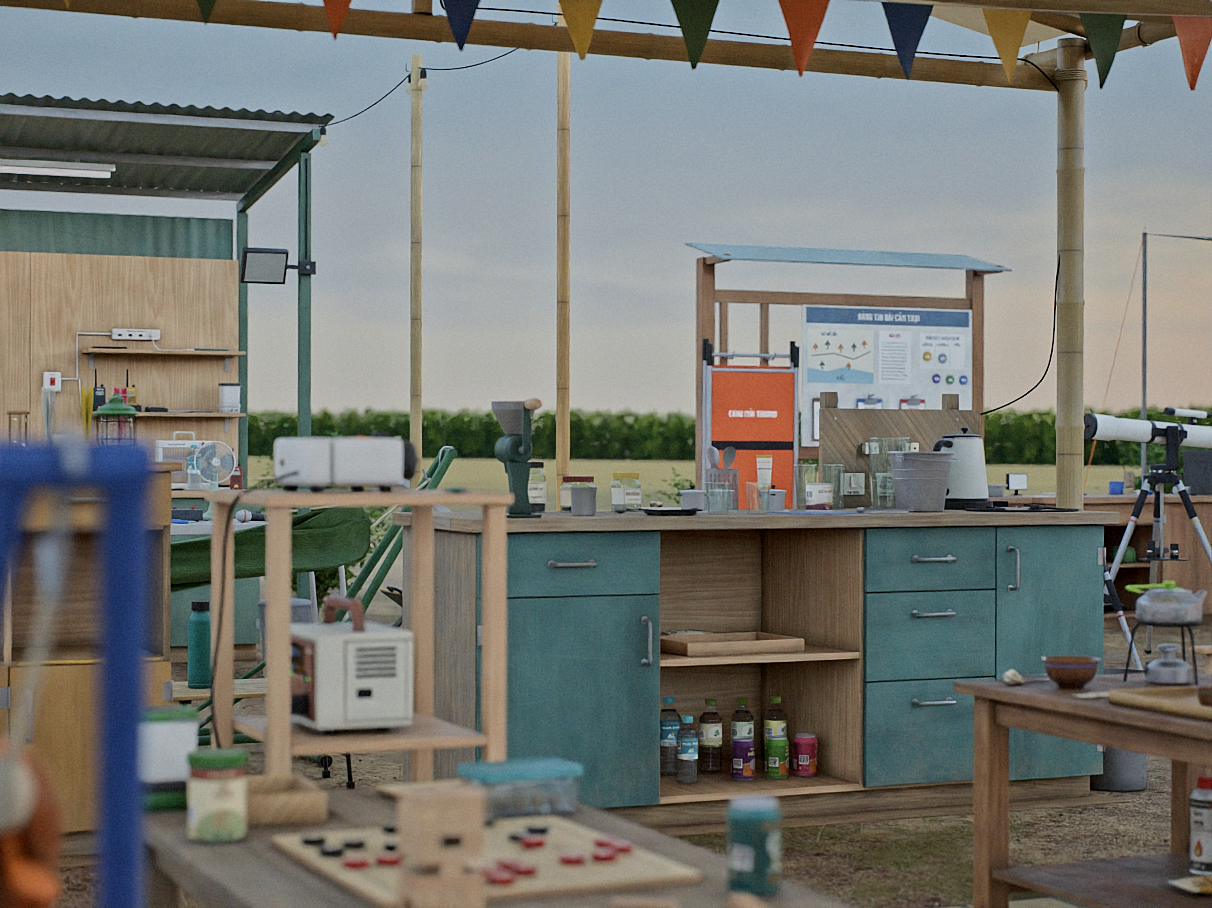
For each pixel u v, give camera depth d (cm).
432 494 379.4
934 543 635.0
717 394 1243.9
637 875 287.4
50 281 1105.3
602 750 593.3
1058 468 705.2
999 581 643.9
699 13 534.0
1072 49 702.1
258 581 1086.2
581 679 590.8
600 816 341.6
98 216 1120.9
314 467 383.9
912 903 506.5
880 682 628.0
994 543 643.2
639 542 597.5
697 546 673.5
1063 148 703.4
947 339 1314.0
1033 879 473.1
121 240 1127.0
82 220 1117.6
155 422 1126.7
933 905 504.3
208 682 669.8
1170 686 483.9
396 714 386.6
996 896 485.7
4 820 169.1
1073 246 702.3
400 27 621.7
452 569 597.3
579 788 590.7
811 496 652.6
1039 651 649.6
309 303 1040.2
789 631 665.7
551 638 587.3
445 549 602.5
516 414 585.3
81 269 1111.4
